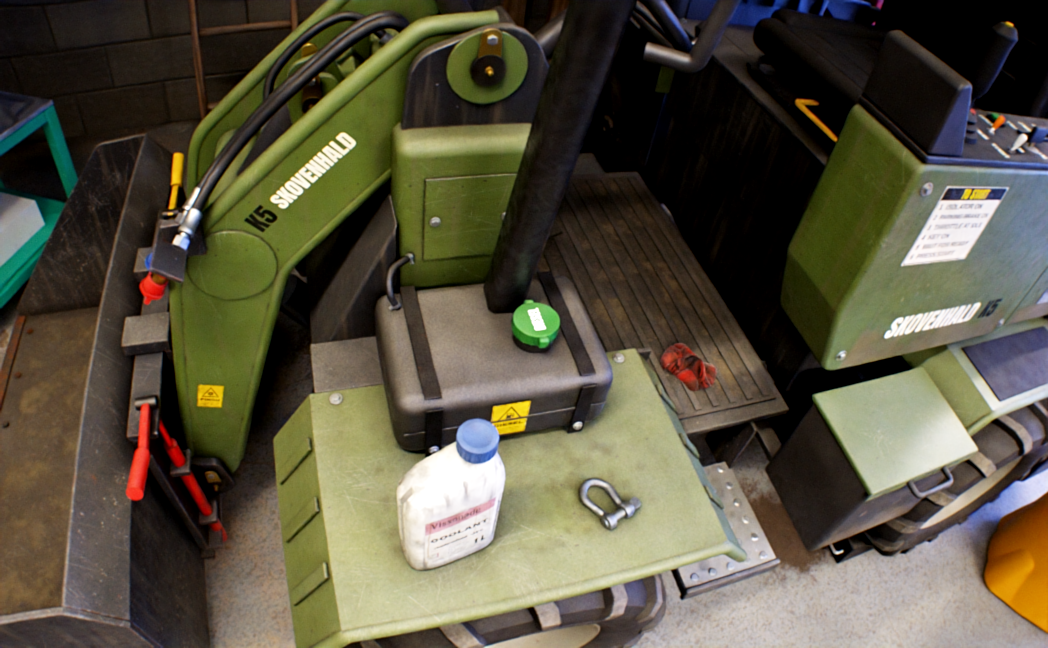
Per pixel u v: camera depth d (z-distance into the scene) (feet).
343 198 2.946
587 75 2.050
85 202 4.996
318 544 2.619
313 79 2.849
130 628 2.590
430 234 2.965
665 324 4.545
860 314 3.134
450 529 2.339
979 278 3.306
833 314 3.106
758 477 5.713
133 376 3.335
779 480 4.025
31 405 4.951
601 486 2.906
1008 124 2.954
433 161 2.691
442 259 3.111
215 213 2.778
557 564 2.650
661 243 5.161
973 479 4.023
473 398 2.732
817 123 3.725
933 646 4.644
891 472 3.290
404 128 2.694
